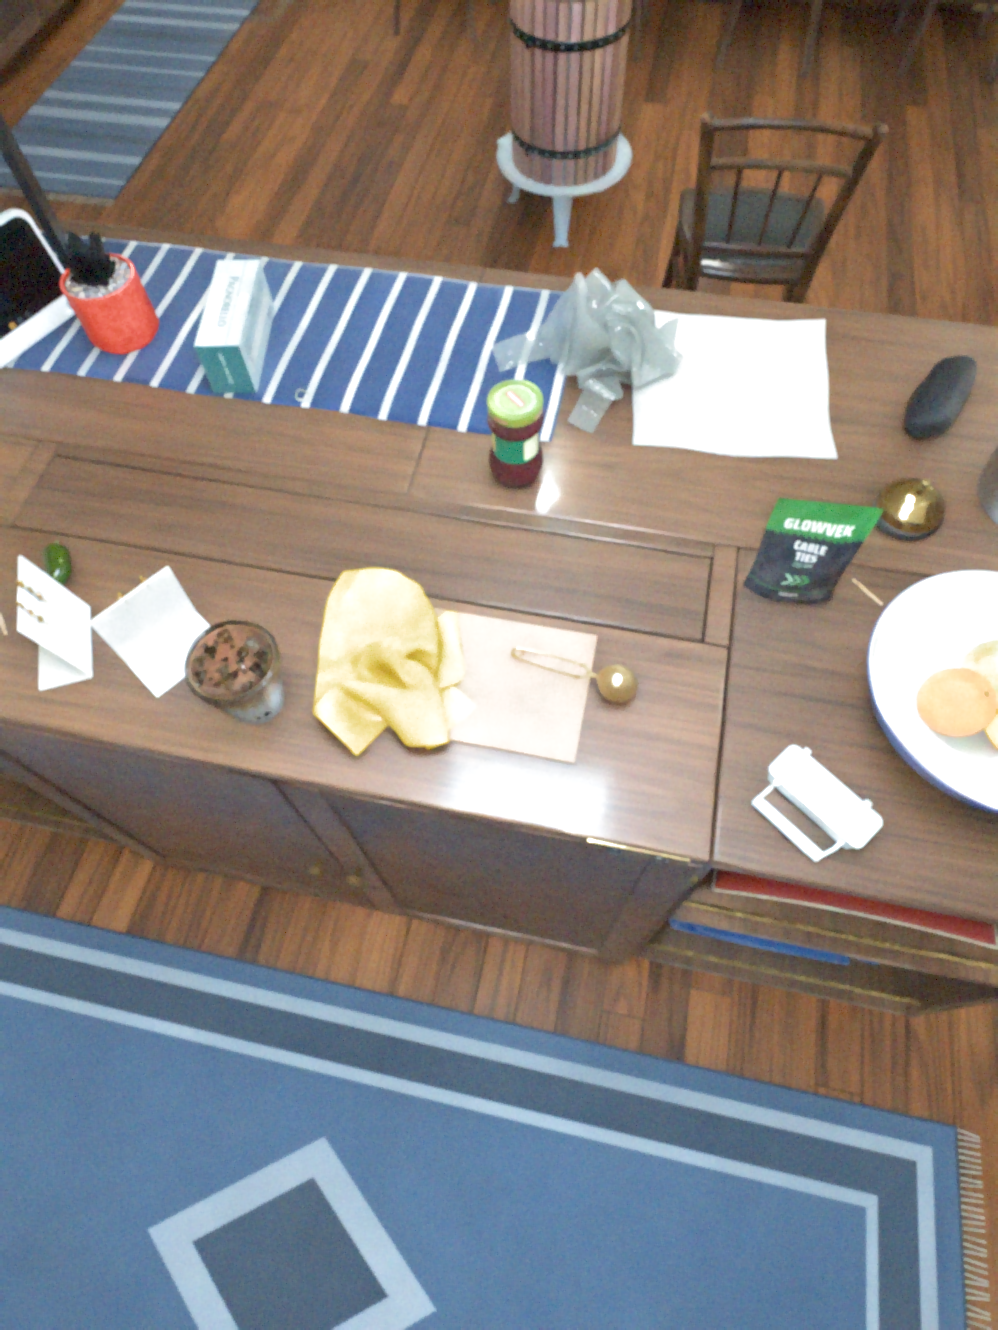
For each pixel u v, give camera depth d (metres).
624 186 2.879
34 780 1.196
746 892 1.161
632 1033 1.559
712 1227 1.403
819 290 2.584
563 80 2.301
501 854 1.020
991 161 2.897
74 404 1.181
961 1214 1.404
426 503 1.076
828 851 0.828
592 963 1.622
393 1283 1.376
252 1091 1.521
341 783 0.888
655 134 3.032
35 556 1.049
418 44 3.402
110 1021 1.586
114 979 1.624
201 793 1.074
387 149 3.027
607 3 2.167
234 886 1.714
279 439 1.138
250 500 1.085
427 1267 1.386
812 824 0.853
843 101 3.108
